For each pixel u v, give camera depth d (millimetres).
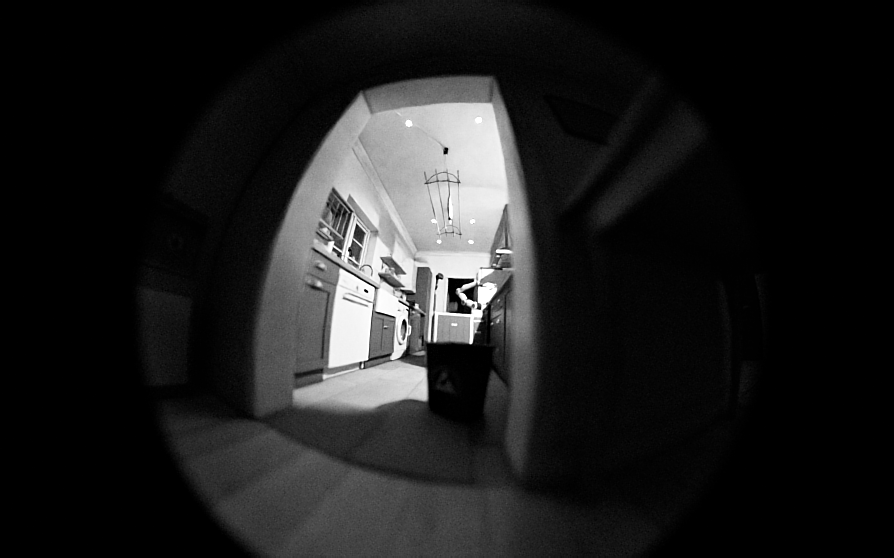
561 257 446
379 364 2045
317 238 1530
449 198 2183
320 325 1039
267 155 723
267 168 676
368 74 814
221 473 143
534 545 163
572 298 426
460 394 783
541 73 701
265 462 260
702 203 176
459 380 794
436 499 308
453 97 856
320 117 726
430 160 2129
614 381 283
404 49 646
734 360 236
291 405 610
